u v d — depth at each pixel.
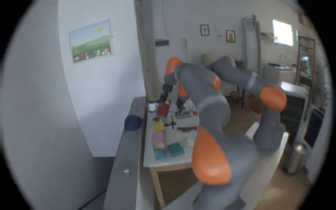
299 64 2.225
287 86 1.716
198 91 0.640
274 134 0.896
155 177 1.097
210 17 2.585
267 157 0.852
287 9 2.346
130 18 1.606
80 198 1.627
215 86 0.734
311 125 1.328
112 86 1.939
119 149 1.076
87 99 1.986
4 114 0.682
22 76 0.948
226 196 0.483
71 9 1.444
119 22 1.614
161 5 2.461
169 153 1.084
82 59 1.751
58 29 1.532
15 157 0.733
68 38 1.614
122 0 1.494
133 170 0.878
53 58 1.508
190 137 1.212
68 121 1.830
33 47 1.074
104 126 2.170
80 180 1.796
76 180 1.693
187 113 1.601
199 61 2.951
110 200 0.667
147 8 2.472
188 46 2.822
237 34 2.728
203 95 0.620
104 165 2.805
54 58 1.531
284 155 1.629
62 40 1.611
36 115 1.169
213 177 0.413
